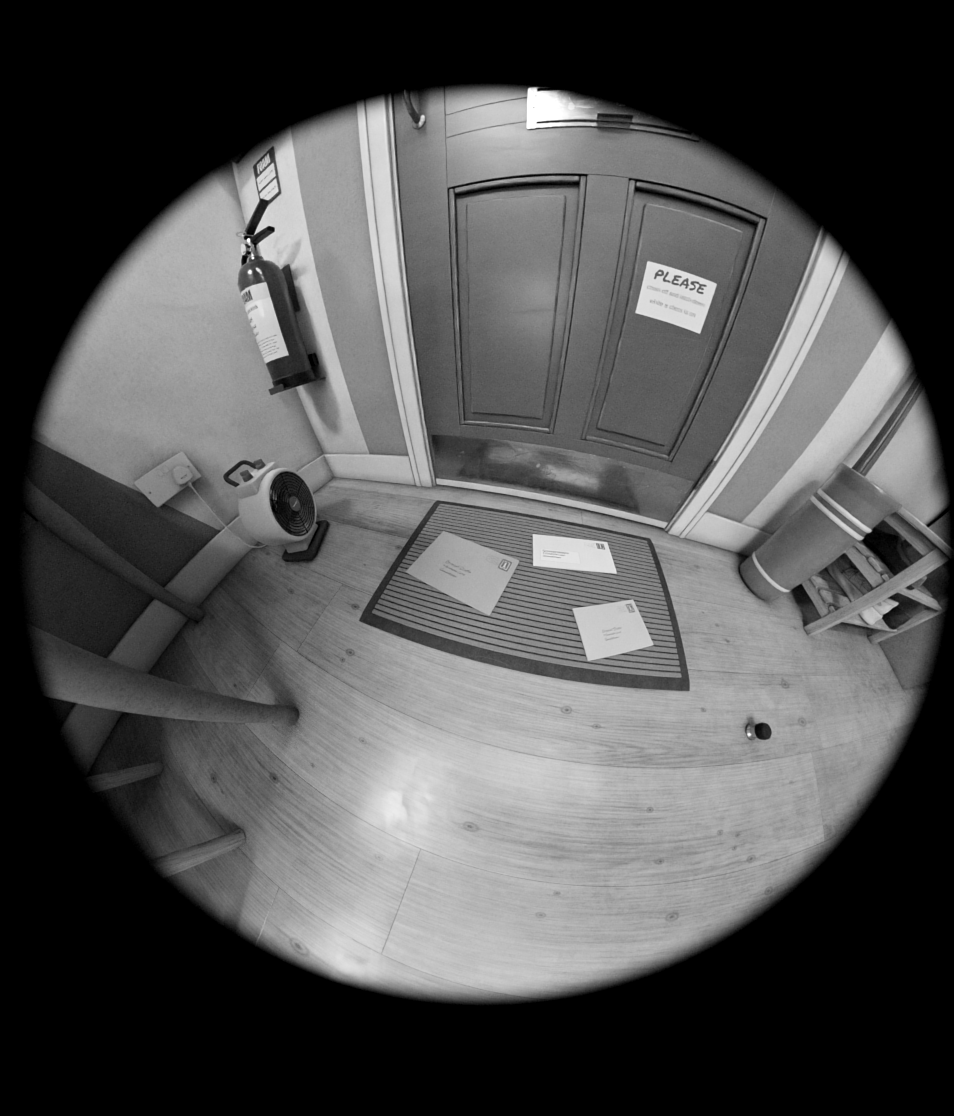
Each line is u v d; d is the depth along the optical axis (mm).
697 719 245
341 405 579
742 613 376
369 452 709
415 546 540
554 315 309
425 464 676
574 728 272
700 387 306
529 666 346
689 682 290
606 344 319
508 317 334
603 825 163
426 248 236
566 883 109
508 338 369
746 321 167
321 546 550
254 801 142
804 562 266
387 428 616
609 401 409
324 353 444
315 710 273
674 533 577
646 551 527
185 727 176
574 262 219
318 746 233
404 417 555
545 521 607
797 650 271
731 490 416
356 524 615
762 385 221
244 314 278
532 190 132
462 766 239
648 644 350
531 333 349
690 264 149
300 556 497
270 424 510
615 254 185
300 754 217
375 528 601
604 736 258
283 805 153
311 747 229
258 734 220
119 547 174
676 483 479
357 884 97
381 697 305
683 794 166
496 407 503
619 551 527
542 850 148
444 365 441
